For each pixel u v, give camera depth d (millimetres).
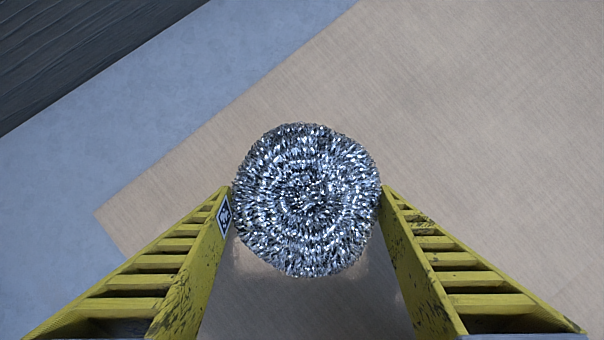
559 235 149
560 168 152
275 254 112
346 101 154
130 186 151
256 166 111
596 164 152
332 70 155
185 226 95
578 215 150
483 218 150
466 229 150
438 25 157
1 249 153
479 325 77
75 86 165
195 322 82
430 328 74
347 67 155
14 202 155
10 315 151
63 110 158
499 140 153
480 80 155
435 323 71
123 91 159
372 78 155
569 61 155
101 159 156
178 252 90
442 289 71
